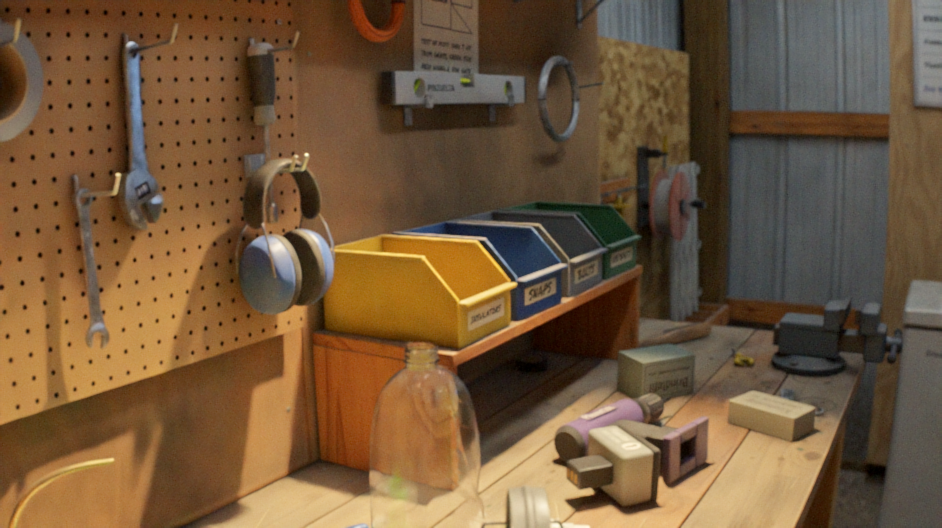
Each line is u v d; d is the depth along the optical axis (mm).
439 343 1180
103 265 919
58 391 873
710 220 3249
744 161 3323
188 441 1070
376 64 1353
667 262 3087
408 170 1449
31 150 827
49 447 888
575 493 1166
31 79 758
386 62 1374
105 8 888
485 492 1180
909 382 2408
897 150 2834
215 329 1073
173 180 998
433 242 1332
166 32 966
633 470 1099
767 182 3285
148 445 1013
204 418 1093
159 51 961
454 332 1165
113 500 967
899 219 2867
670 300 3031
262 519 1098
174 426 1049
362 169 1343
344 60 1285
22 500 767
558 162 1938
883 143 3016
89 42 875
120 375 947
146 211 945
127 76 905
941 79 2700
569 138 1980
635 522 1070
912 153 2807
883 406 2986
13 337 822
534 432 1401
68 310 881
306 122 1225
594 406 1518
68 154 867
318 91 1241
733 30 3253
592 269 1540
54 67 840
